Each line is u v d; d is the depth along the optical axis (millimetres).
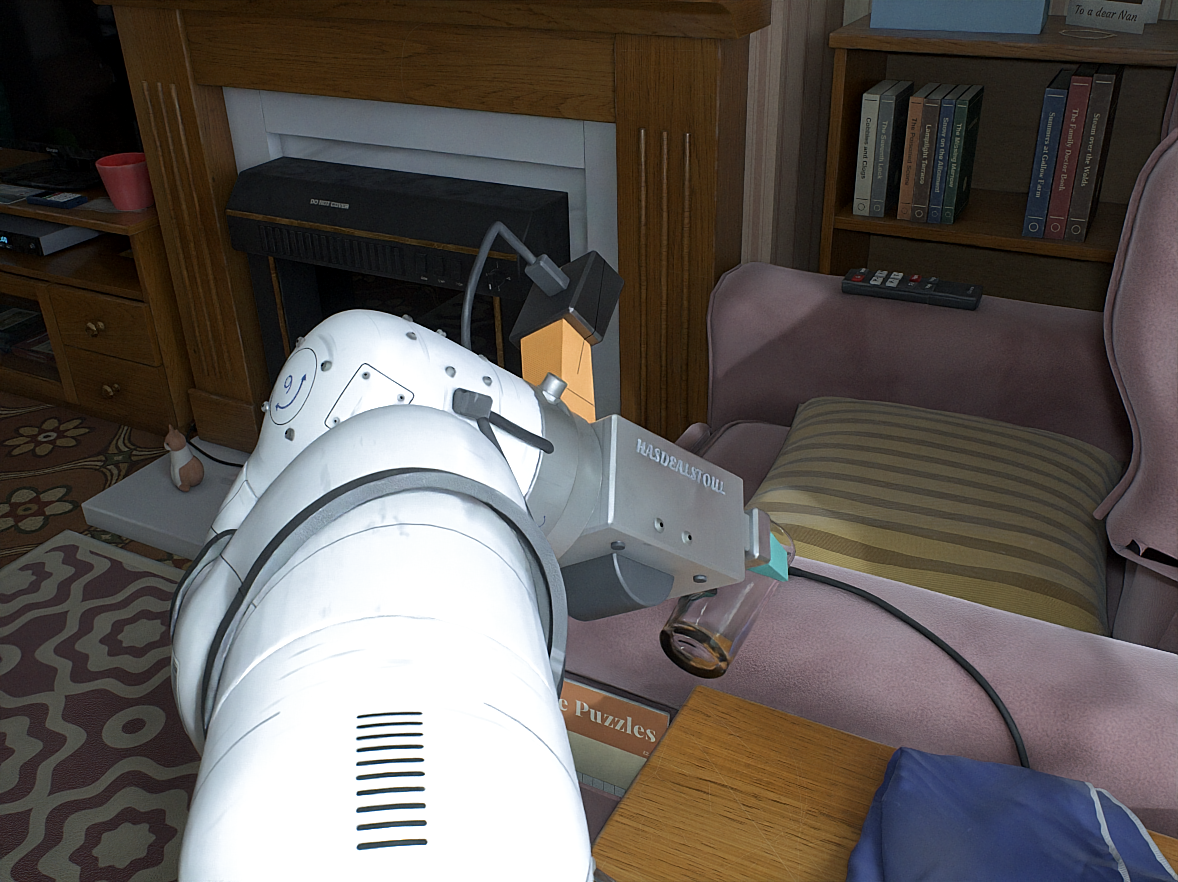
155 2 1890
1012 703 773
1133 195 702
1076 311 1363
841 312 1419
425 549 257
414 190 1798
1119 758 738
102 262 2439
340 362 379
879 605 853
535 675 237
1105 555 1092
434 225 1744
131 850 1460
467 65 1684
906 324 1383
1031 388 1329
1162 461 728
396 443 303
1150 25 1516
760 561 499
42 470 2378
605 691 952
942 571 1021
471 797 189
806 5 1611
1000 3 1483
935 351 1368
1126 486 778
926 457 1150
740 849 682
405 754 190
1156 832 685
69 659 1808
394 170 1910
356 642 219
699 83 1511
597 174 1728
